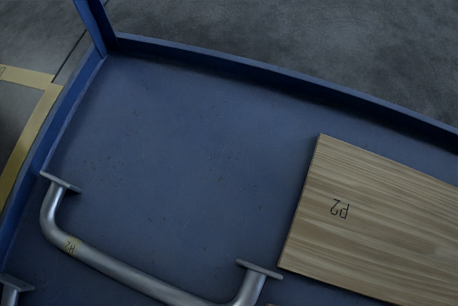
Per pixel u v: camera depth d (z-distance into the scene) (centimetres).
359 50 67.1
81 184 43.4
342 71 64.9
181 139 45.6
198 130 46.1
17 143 59.5
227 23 69.6
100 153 45.0
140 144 45.4
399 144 45.3
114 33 47.1
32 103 63.0
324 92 46.0
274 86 48.5
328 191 41.5
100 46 48.5
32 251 40.0
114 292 38.4
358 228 39.8
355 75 64.6
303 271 38.1
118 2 73.2
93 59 48.6
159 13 71.2
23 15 73.8
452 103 62.7
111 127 46.4
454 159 44.4
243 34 68.3
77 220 41.6
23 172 40.4
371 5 72.9
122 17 71.1
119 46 50.2
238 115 46.9
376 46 67.8
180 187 43.2
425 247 38.6
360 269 37.9
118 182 43.5
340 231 39.7
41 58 67.5
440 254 38.2
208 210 42.1
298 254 38.8
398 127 46.2
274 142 45.4
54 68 66.2
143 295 38.3
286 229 41.2
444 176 43.5
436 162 44.3
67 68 66.0
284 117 46.8
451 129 42.4
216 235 41.0
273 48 66.9
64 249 38.0
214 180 43.5
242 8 71.4
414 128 45.5
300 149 45.0
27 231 40.9
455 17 73.5
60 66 66.4
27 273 38.9
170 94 48.3
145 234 41.0
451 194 41.1
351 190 41.5
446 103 62.7
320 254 38.7
